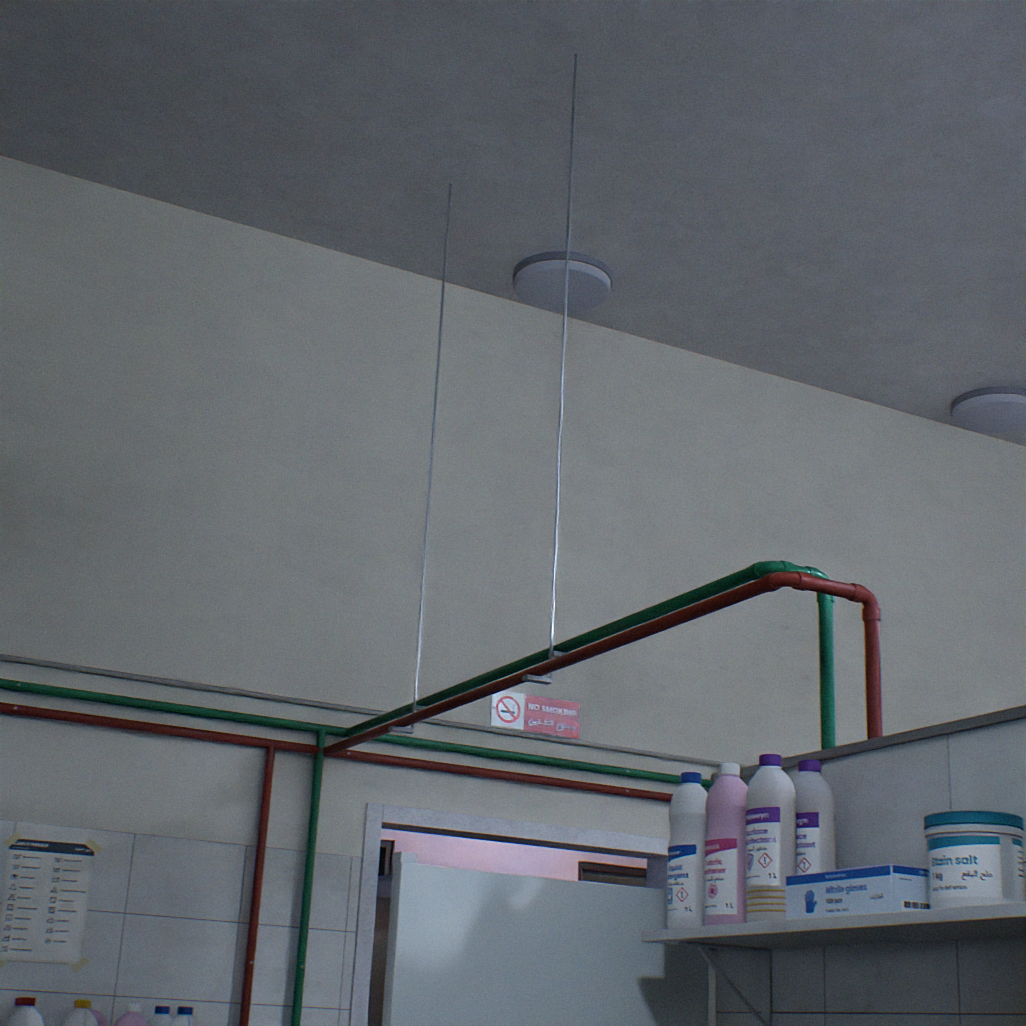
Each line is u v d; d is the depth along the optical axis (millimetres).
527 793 4542
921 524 5581
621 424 5067
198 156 4260
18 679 3947
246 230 4606
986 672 5536
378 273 4783
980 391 5457
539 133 4073
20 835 3846
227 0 3610
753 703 5015
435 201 4427
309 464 4497
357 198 4432
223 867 4064
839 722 5160
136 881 3950
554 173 4255
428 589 4570
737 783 2510
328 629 4385
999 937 2152
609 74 3813
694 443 5189
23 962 3771
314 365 4592
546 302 4867
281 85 3923
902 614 5421
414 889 2502
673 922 2547
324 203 4467
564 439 4944
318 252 4703
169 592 4196
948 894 2035
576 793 4619
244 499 4372
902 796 2381
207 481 4334
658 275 4784
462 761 4471
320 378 4589
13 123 4147
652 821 4717
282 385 4524
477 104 3961
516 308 4994
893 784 2404
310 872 4127
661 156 4150
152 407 4316
